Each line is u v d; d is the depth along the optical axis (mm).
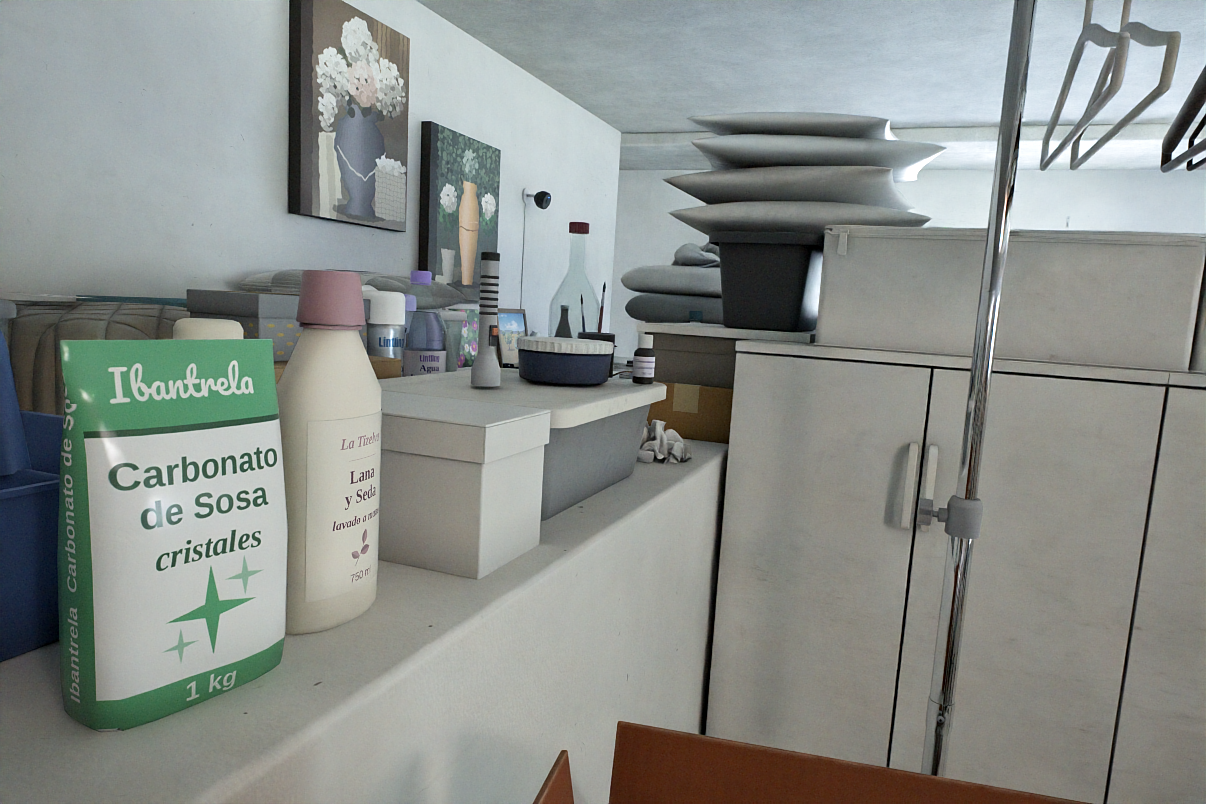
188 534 435
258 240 1741
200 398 451
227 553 456
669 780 414
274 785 413
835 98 2877
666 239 4631
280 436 494
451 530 686
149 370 432
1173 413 1097
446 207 2341
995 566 1196
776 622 1324
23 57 1260
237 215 1681
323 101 1831
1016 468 1173
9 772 383
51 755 399
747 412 1307
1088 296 1134
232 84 1635
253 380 483
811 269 1468
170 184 1526
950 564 926
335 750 457
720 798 408
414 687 528
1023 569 1183
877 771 395
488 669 626
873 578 1261
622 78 2789
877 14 2064
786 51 2397
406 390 880
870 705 1282
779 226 1438
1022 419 1164
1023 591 1186
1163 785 1145
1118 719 1161
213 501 447
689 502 1173
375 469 591
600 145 3454
